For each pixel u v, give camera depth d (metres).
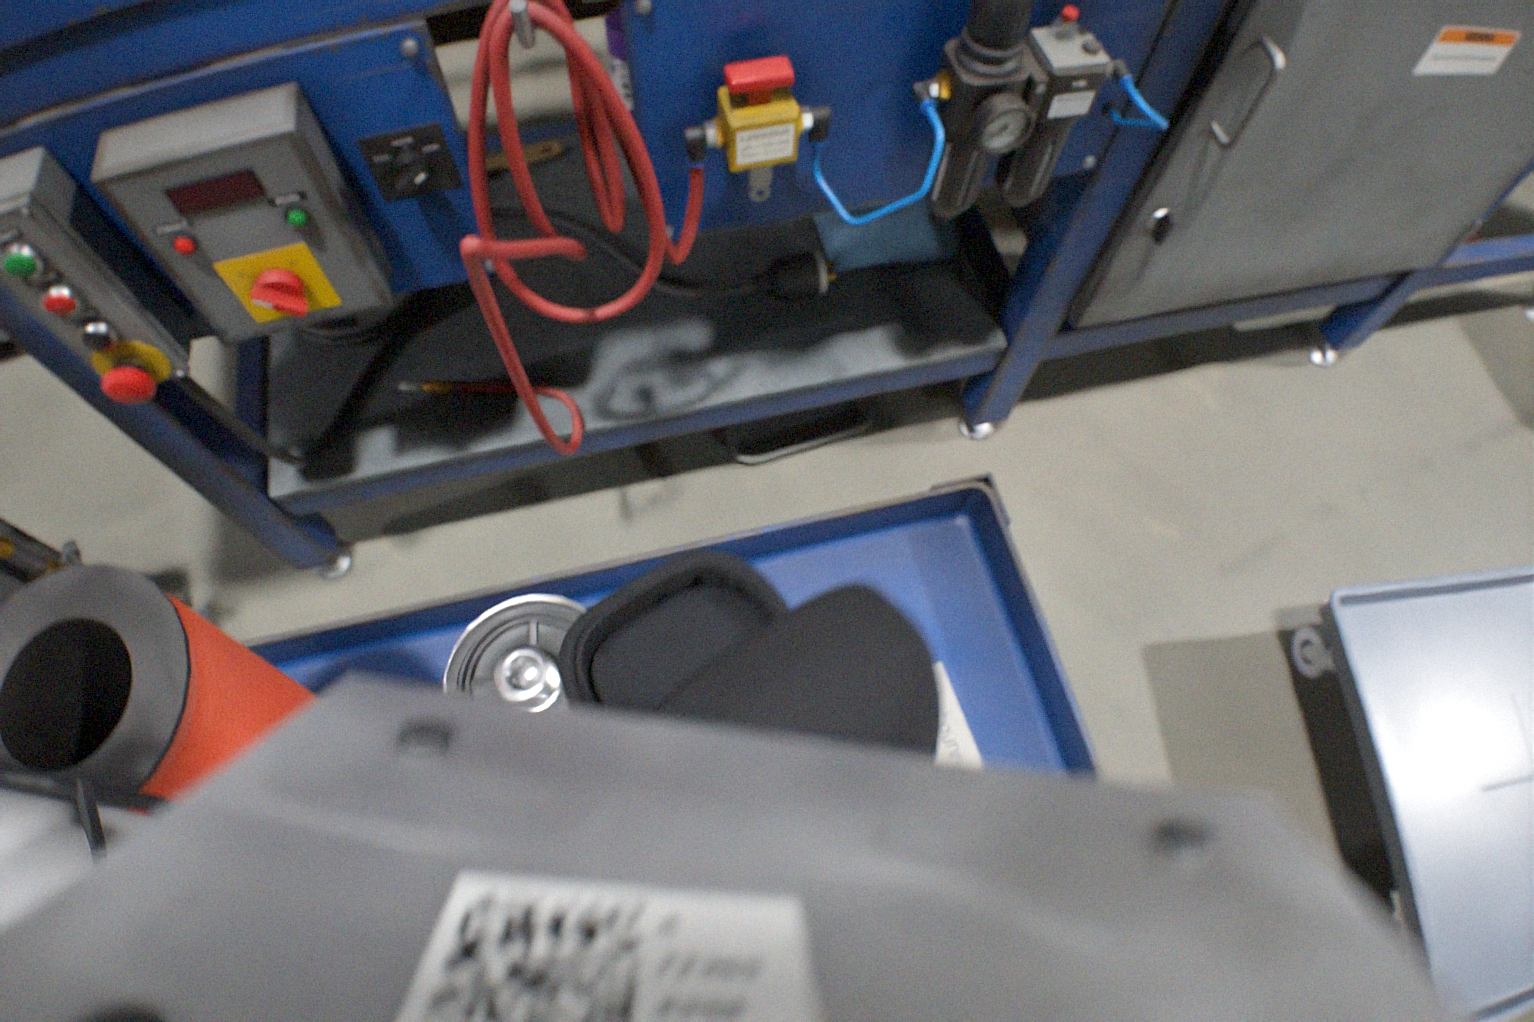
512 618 0.376
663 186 0.701
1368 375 1.380
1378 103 0.762
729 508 1.272
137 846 0.071
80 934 0.059
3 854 0.163
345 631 0.469
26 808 0.177
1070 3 0.618
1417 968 0.072
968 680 0.489
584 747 0.102
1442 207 0.961
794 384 1.053
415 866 0.076
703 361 1.067
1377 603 1.049
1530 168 0.944
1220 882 0.086
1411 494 1.286
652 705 0.209
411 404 1.040
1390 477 1.299
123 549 1.241
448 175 0.635
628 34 0.566
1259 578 1.227
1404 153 0.845
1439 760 0.964
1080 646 1.185
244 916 0.065
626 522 1.262
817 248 1.142
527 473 1.295
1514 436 1.335
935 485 0.496
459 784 0.091
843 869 0.083
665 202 0.718
